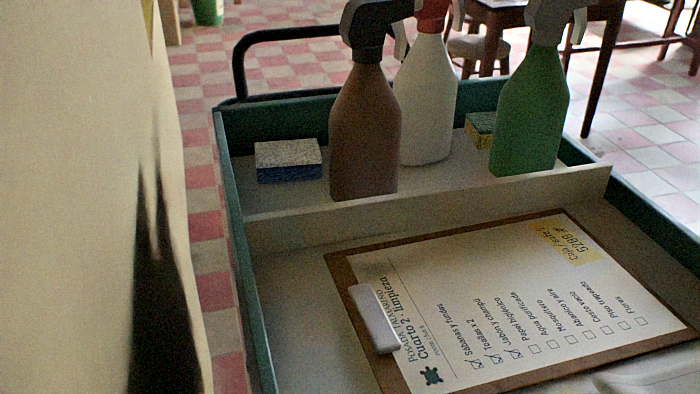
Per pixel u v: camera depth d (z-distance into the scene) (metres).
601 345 0.531
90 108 0.477
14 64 0.296
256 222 0.620
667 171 2.686
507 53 2.756
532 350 0.526
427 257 0.637
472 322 0.555
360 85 0.643
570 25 3.218
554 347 0.529
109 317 0.429
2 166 0.257
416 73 0.738
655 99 3.369
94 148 0.468
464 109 0.896
